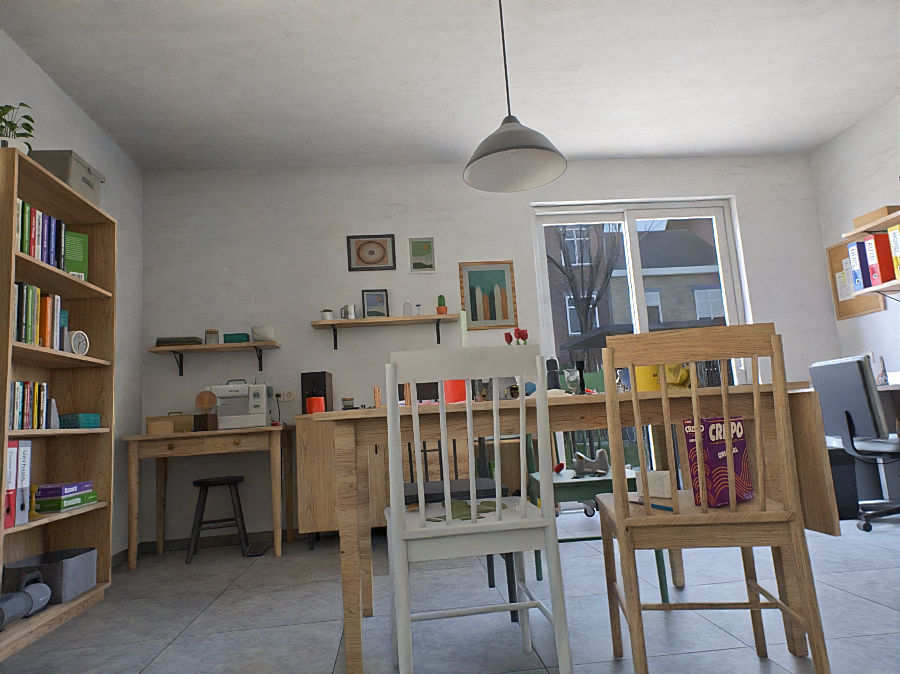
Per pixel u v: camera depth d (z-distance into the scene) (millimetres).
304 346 4085
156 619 2380
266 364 4044
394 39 2933
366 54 3035
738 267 4546
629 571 1351
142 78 3120
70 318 2898
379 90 3366
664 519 1360
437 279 4240
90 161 3429
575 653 1757
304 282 4151
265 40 2879
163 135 3712
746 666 1605
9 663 2021
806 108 3932
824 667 1254
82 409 2841
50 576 2429
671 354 1358
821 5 2915
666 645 1775
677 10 2868
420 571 2837
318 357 4083
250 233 4169
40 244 2431
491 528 1422
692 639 1808
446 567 2877
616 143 4239
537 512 1529
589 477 2255
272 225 4191
